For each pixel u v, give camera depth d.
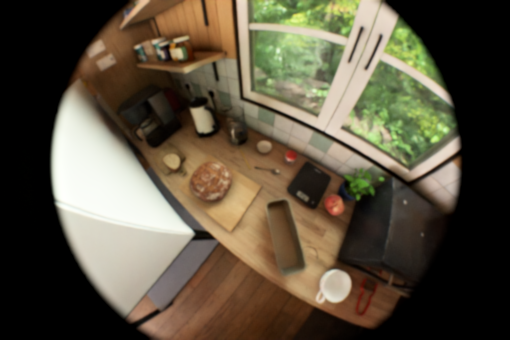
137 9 0.247
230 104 0.787
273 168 0.676
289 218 0.513
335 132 0.501
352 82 0.327
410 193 0.314
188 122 0.892
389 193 0.339
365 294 0.325
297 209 0.558
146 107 0.589
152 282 0.353
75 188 0.116
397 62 0.205
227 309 0.852
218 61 0.571
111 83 0.579
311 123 0.549
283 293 0.943
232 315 0.820
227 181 0.545
